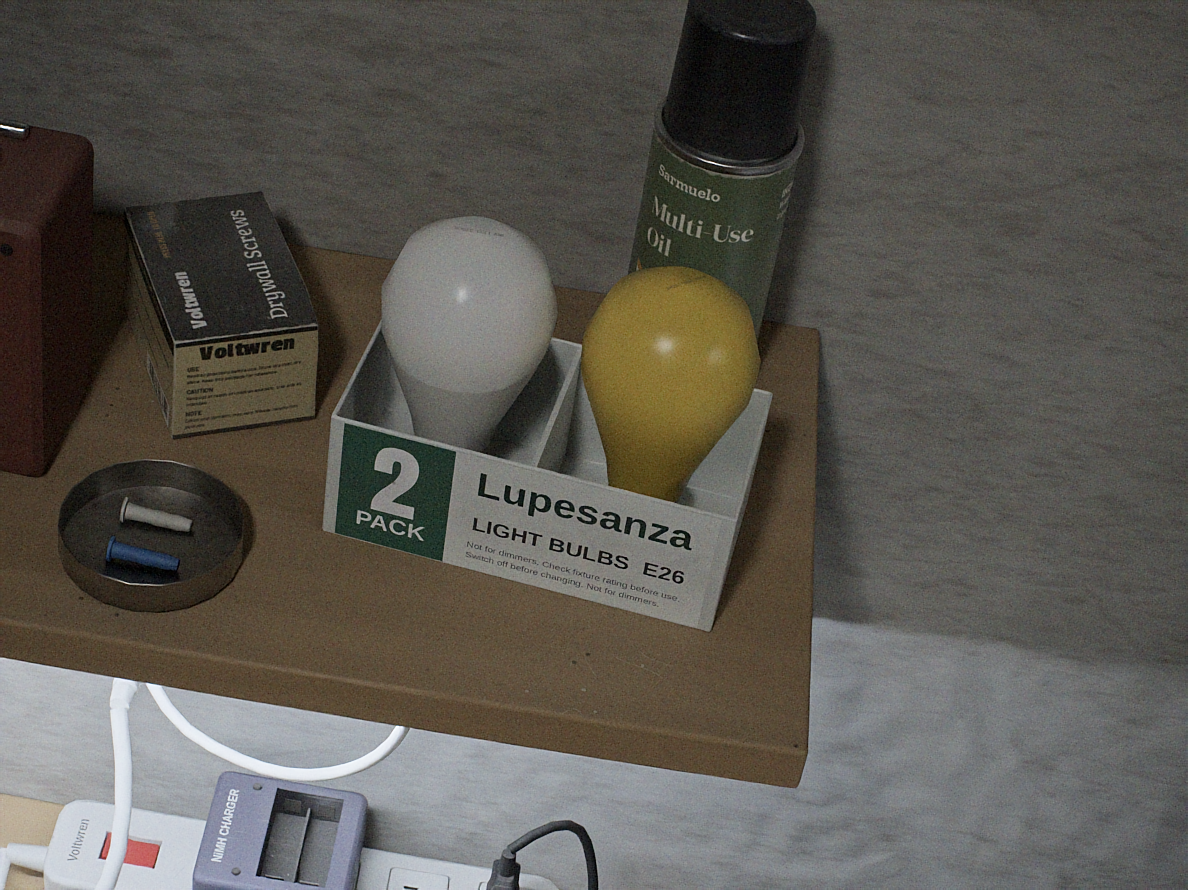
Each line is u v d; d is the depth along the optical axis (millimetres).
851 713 1095
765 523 860
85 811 1140
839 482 1007
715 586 799
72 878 1107
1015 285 934
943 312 946
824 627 1061
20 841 1161
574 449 869
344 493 810
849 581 1042
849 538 1026
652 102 895
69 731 1150
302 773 972
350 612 796
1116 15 853
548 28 878
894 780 1122
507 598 812
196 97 910
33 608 775
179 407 840
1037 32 861
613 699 782
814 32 814
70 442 840
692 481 866
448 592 810
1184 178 895
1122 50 862
